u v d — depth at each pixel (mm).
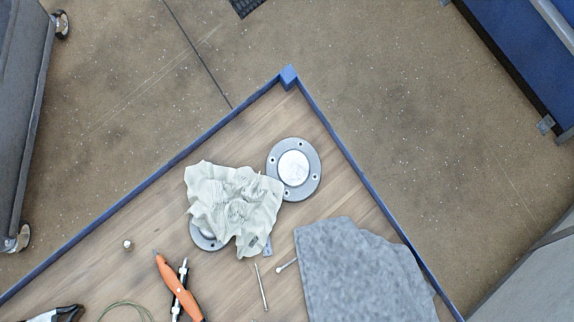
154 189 950
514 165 1817
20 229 1645
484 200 1782
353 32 1943
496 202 1781
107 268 911
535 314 1137
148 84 1873
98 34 1922
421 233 1749
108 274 909
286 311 897
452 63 1915
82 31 1924
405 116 1858
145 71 1886
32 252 1711
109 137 1818
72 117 1835
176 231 930
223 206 899
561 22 1518
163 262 894
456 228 1755
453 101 1876
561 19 1521
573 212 1655
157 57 1902
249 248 917
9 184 1554
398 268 870
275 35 1934
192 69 1892
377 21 1956
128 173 1786
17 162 1595
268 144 976
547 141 1842
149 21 1939
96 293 900
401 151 1823
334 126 1844
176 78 1882
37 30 1672
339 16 1959
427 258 1727
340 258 884
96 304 895
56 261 913
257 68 1898
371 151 1822
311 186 944
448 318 899
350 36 1938
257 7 1963
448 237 1747
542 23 1610
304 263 911
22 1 1563
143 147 1811
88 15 1941
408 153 1822
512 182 1801
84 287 902
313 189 942
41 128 1823
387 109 1864
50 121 1830
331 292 893
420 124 1851
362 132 1840
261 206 937
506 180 1802
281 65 1903
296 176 944
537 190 1795
